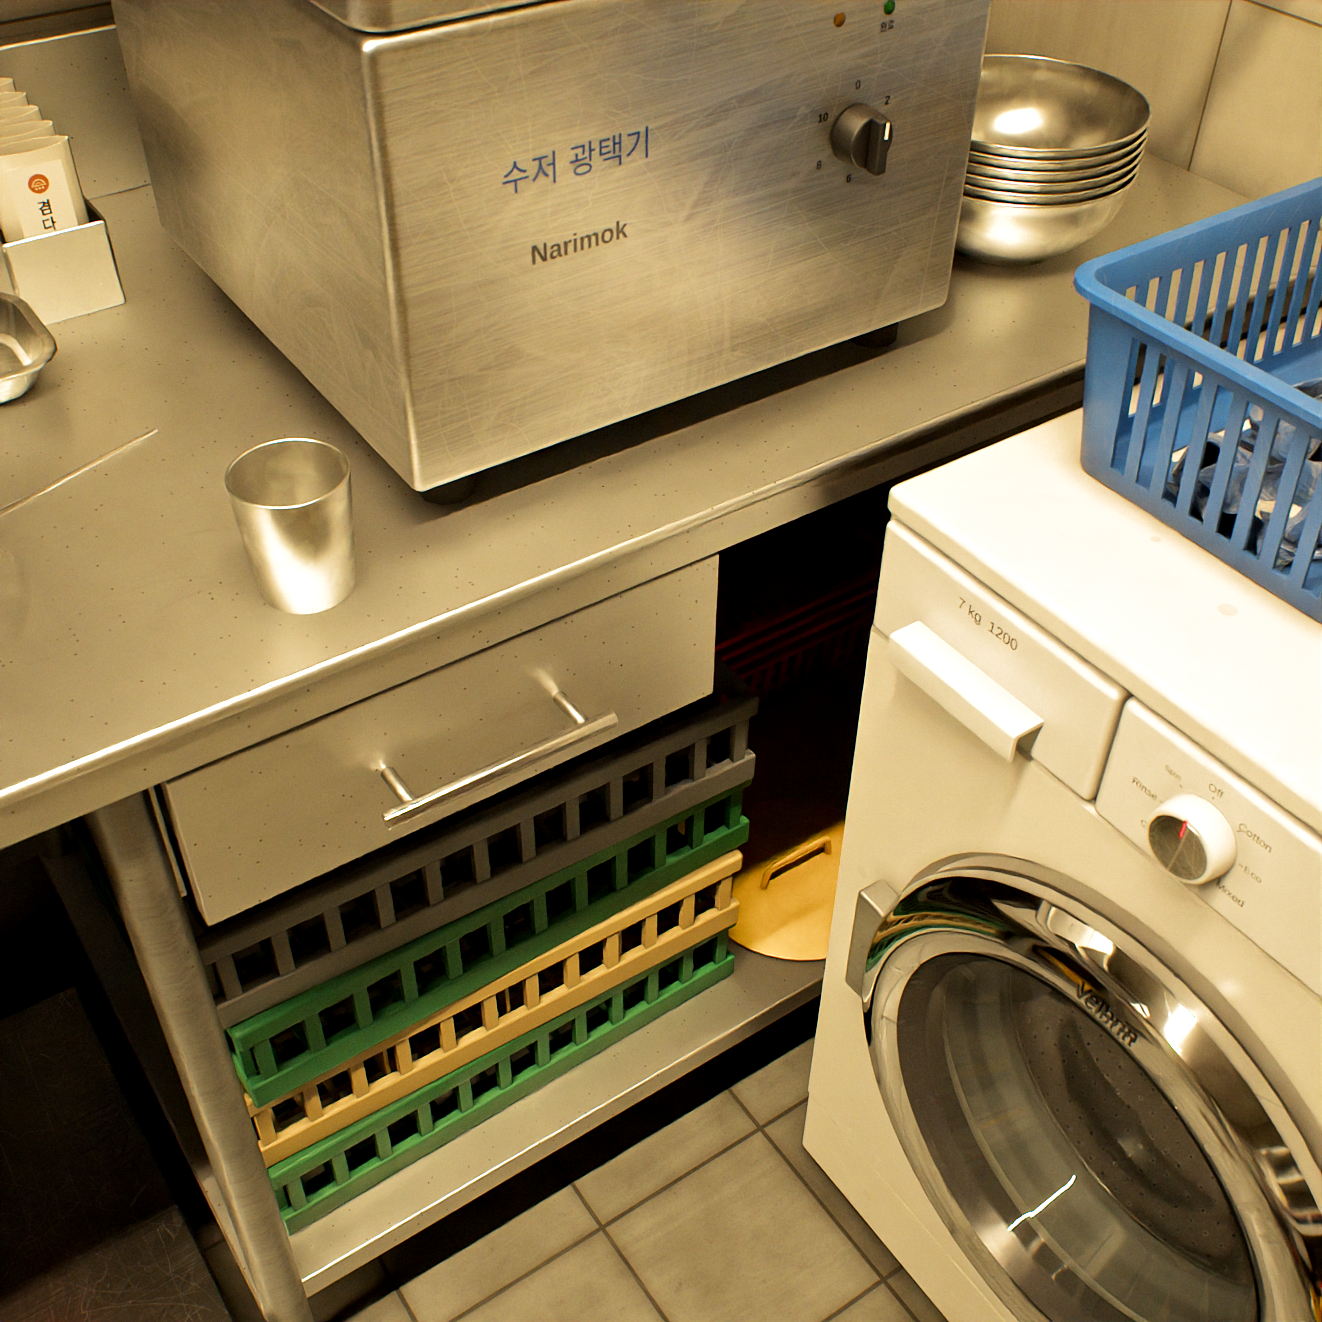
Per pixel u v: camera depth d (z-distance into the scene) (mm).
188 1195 1534
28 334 1106
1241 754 830
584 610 980
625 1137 1588
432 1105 1418
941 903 1073
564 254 900
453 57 788
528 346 924
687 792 1300
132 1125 1470
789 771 1771
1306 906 829
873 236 1043
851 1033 1367
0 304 1132
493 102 816
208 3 922
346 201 853
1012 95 1293
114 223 1291
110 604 909
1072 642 913
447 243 850
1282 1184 887
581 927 1333
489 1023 1338
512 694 986
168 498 991
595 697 1036
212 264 1127
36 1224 1393
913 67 976
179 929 956
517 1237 1504
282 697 870
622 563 972
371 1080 1331
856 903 1206
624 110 868
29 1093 1496
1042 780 992
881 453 1062
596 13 822
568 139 857
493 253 871
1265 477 965
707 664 1088
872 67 956
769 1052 1668
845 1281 1473
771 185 964
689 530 991
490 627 936
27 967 1744
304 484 912
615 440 1048
